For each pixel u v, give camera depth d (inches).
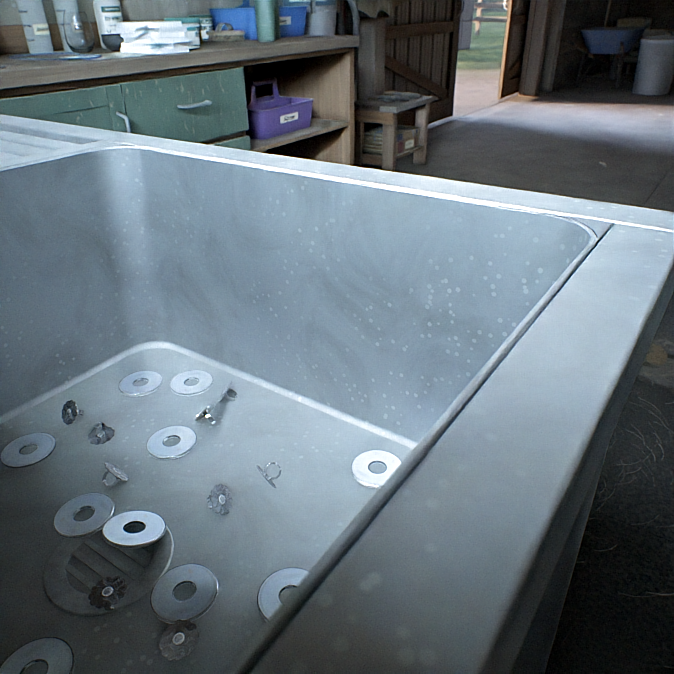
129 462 22.25
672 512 52.08
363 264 20.86
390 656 5.40
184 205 25.20
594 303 11.52
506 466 7.55
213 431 23.76
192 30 82.56
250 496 20.57
